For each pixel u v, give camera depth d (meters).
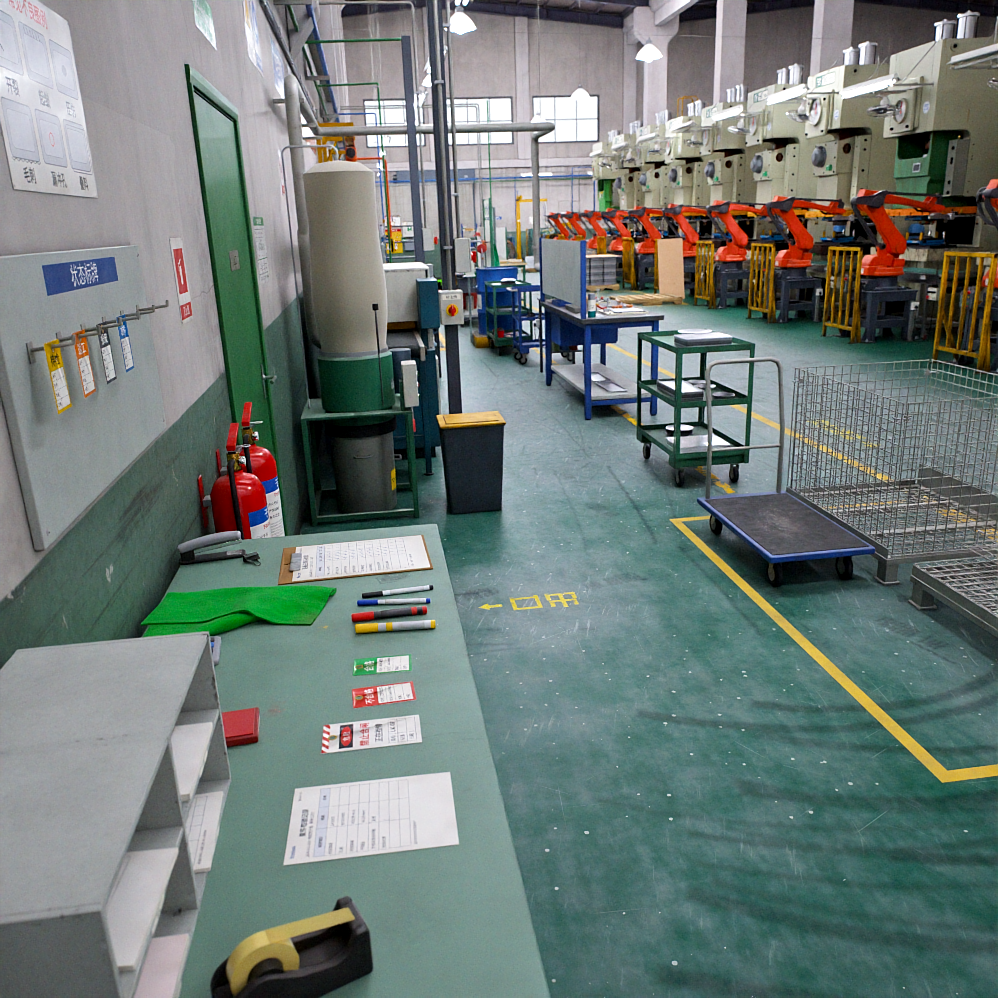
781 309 13.277
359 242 4.698
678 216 17.568
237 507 2.297
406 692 1.404
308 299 5.292
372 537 2.110
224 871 1.028
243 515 2.328
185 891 0.953
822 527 4.149
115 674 1.026
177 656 1.064
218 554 2.015
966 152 11.548
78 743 0.889
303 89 8.219
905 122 11.763
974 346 9.082
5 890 0.693
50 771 0.844
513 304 10.537
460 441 4.976
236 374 3.133
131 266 1.798
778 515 4.335
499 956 0.895
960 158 11.560
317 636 1.610
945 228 12.865
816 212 14.665
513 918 0.943
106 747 0.880
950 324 9.116
